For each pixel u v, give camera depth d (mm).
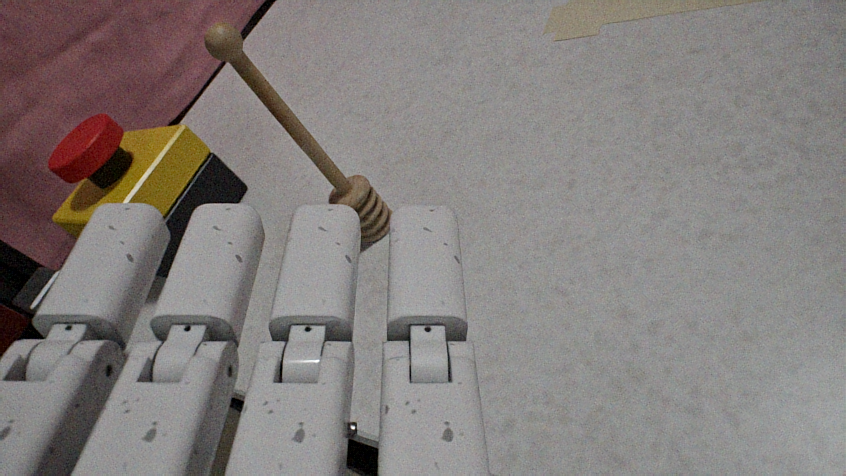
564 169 220
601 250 190
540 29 285
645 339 164
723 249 170
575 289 185
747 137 190
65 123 372
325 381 79
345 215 105
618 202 198
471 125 263
